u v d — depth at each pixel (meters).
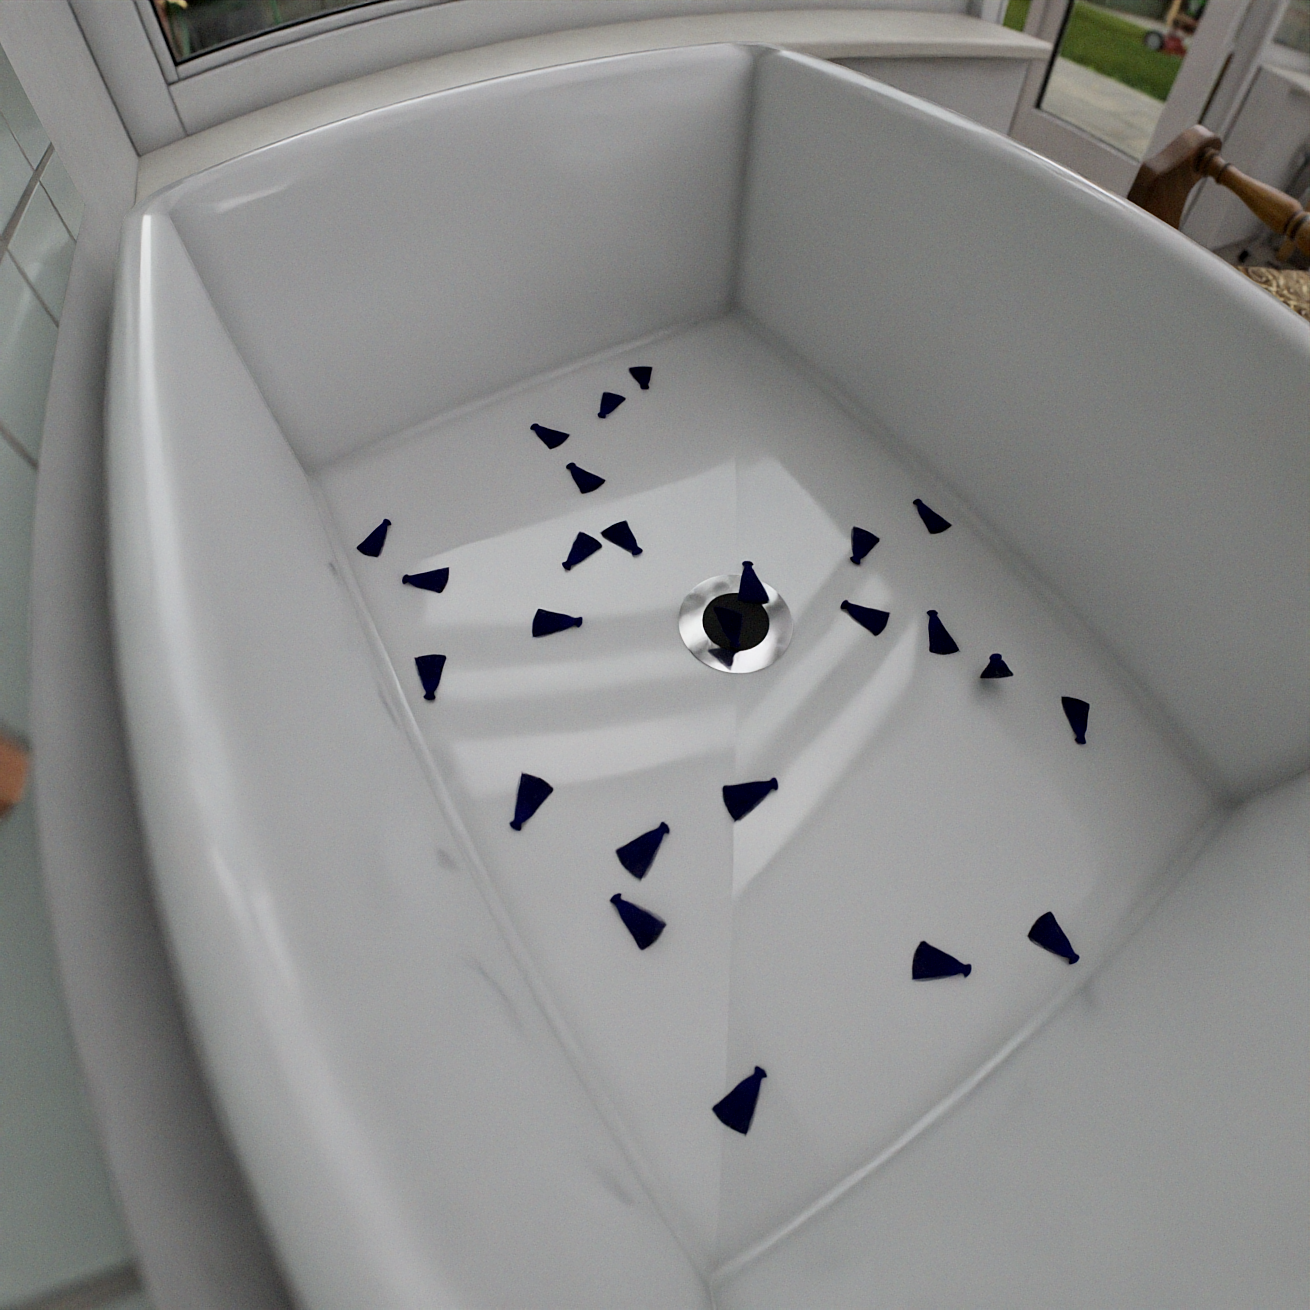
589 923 0.298
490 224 0.375
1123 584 0.333
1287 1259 0.071
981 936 0.289
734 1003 0.279
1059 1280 0.111
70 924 0.098
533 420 0.471
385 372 0.418
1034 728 0.343
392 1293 0.068
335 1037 0.091
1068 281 0.276
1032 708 0.350
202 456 0.174
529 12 0.565
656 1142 0.249
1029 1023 0.266
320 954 0.100
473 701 0.357
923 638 0.374
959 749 0.339
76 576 0.158
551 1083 0.203
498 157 0.342
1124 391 0.280
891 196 0.342
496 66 0.515
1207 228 1.573
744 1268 0.216
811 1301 0.168
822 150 0.364
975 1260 0.140
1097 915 0.290
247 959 0.091
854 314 0.424
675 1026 0.274
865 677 0.362
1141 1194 0.119
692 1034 0.272
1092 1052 0.206
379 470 0.449
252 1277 0.086
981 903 0.297
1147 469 0.288
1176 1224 0.101
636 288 0.476
